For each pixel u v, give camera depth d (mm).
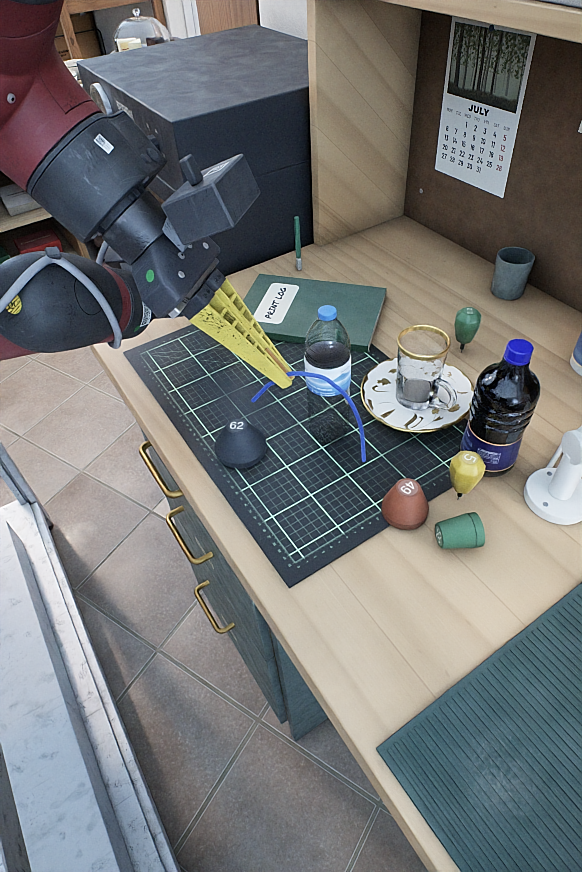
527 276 825
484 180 863
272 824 1126
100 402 2016
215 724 1260
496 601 525
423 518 576
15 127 370
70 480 1774
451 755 437
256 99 822
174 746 1234
